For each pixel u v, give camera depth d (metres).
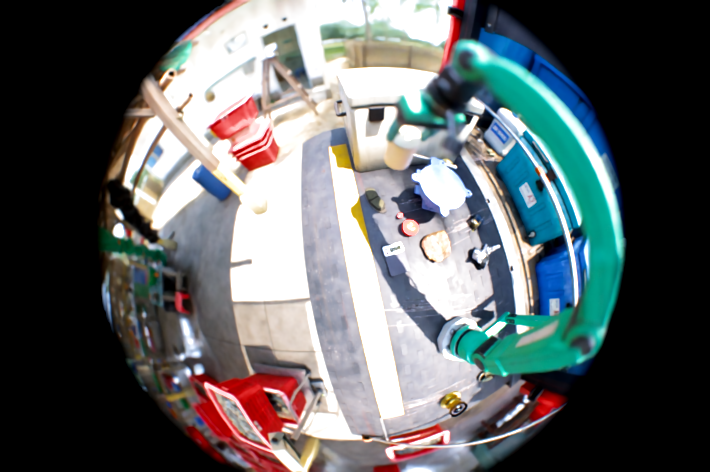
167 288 1.027
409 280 0.533
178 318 1.060
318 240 0.622
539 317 0.200
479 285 0.500
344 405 0.393
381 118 0.413
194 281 1.283
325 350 0.495
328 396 0.893
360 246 0.576
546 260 0.404
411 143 0.278
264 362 1.003
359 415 0.358
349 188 0.659
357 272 0.547
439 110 0.144
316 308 0.551
